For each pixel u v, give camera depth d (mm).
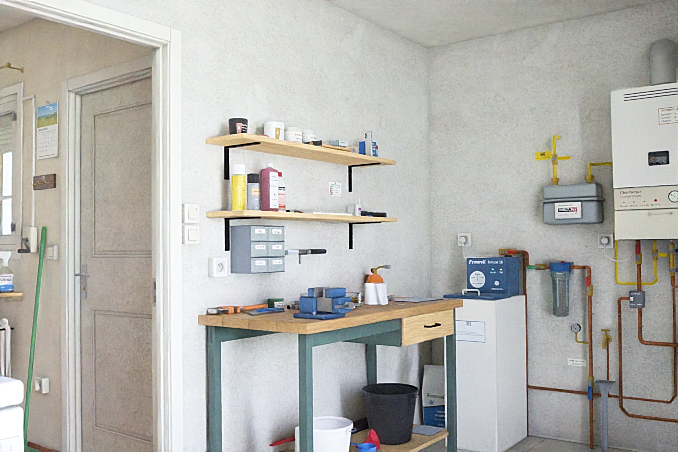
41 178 3693
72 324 3539
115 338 3382
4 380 1527
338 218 3284
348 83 3782
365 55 3929
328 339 2654
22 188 3844
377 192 3990
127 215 3339
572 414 3906
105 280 3435
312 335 2574
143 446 3228
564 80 3972
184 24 2830
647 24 3693
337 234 3660
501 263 3918
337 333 2702
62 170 3568
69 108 3559
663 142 3316
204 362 2869
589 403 3773
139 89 3295
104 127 3473
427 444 3304
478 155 4299
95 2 2483
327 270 3579
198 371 2840
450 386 3484
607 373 3775
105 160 3461
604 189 3823
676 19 3602
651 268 3662
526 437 4011
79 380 3548
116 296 3376
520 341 3964
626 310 3737
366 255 3878
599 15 3853
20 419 1526
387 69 4119
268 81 3246
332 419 3028
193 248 2839
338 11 3725
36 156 3757
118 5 2565
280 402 3250
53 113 3643
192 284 2829
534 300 4060
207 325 2889
